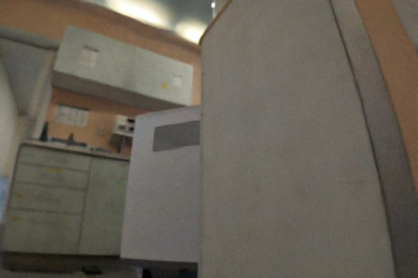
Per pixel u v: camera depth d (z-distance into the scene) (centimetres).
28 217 140.9
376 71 25.9
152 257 112.3
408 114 22.4
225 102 54.1
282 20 42.2
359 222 24.7
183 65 281.5
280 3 43.5
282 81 39.4
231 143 48.9
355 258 24.2
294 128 35.4
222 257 44.2
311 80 34.2
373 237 23.1
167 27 330.6
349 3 30.3
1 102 412.6
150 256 112.8
